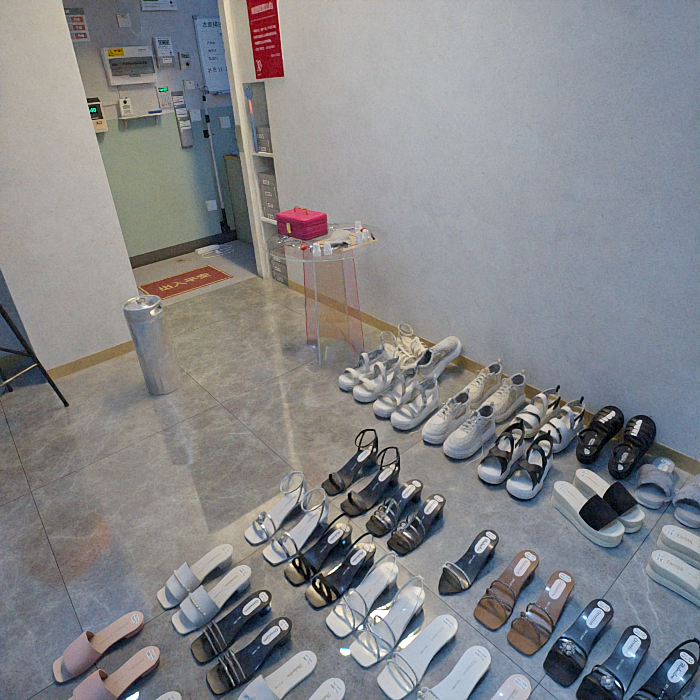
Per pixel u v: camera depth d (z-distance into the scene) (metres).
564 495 1.530
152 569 1.454
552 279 1.814
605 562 1.385
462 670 1.125
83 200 2.271
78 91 2.102
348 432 1.976
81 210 2.281
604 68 1.417
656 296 1.545
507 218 1.867
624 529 1.410
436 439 1.857
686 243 1.422
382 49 2.021
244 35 2.713
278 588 1.381
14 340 2.591
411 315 2.496
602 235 1.610
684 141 1.330
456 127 1.891
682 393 1.588
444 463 1.788
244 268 3.757
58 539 1.566
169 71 3.581
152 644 1.249
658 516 1.511
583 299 1.746
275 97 2.704
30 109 2.009
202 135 3.913
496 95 1.715
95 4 3.126
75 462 1.898
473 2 1.647
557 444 1.770
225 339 2.745
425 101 1.956
